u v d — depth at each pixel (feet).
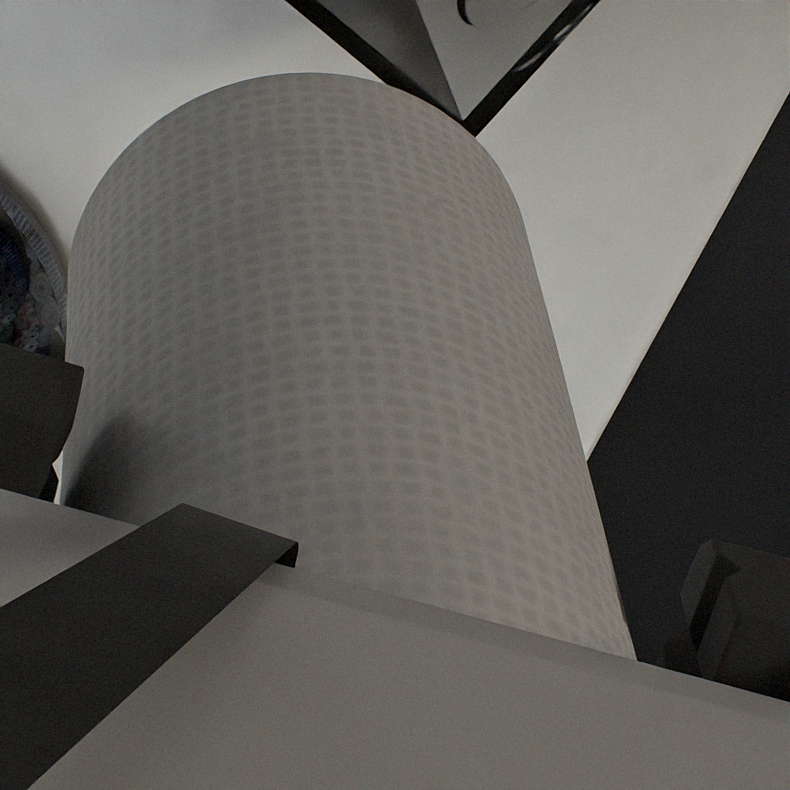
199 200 0.571
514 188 1.245
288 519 0.455
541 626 0.445
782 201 2.155
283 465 0.470
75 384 0.499
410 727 0.313
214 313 0.525
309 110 0.601
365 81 0.621
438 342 0.515
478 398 0.503
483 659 0.341
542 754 0.316
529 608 0.448
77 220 1.226
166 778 0.280
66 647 0.249
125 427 0.511
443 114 0.629
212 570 0.320
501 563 0.455
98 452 0.516
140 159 0.611
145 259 0.565
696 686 0.359
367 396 0.489
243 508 0.462
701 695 0.354
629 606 2.355
